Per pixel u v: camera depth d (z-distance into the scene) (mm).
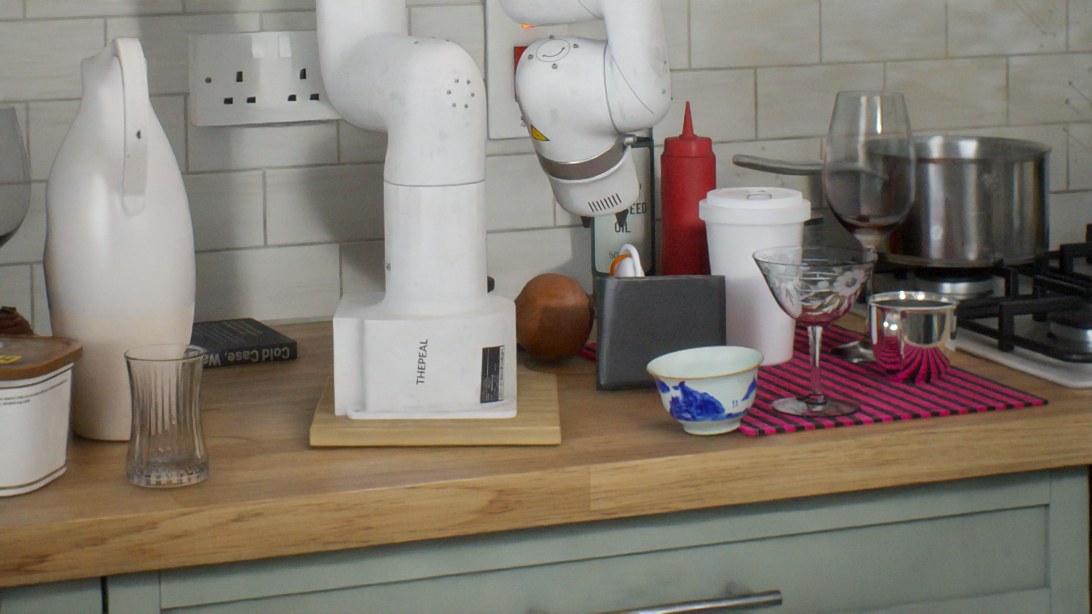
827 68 2406
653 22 1826
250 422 1821
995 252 2192
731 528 1752
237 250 2209
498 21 2274
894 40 2430
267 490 1615
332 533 1607
